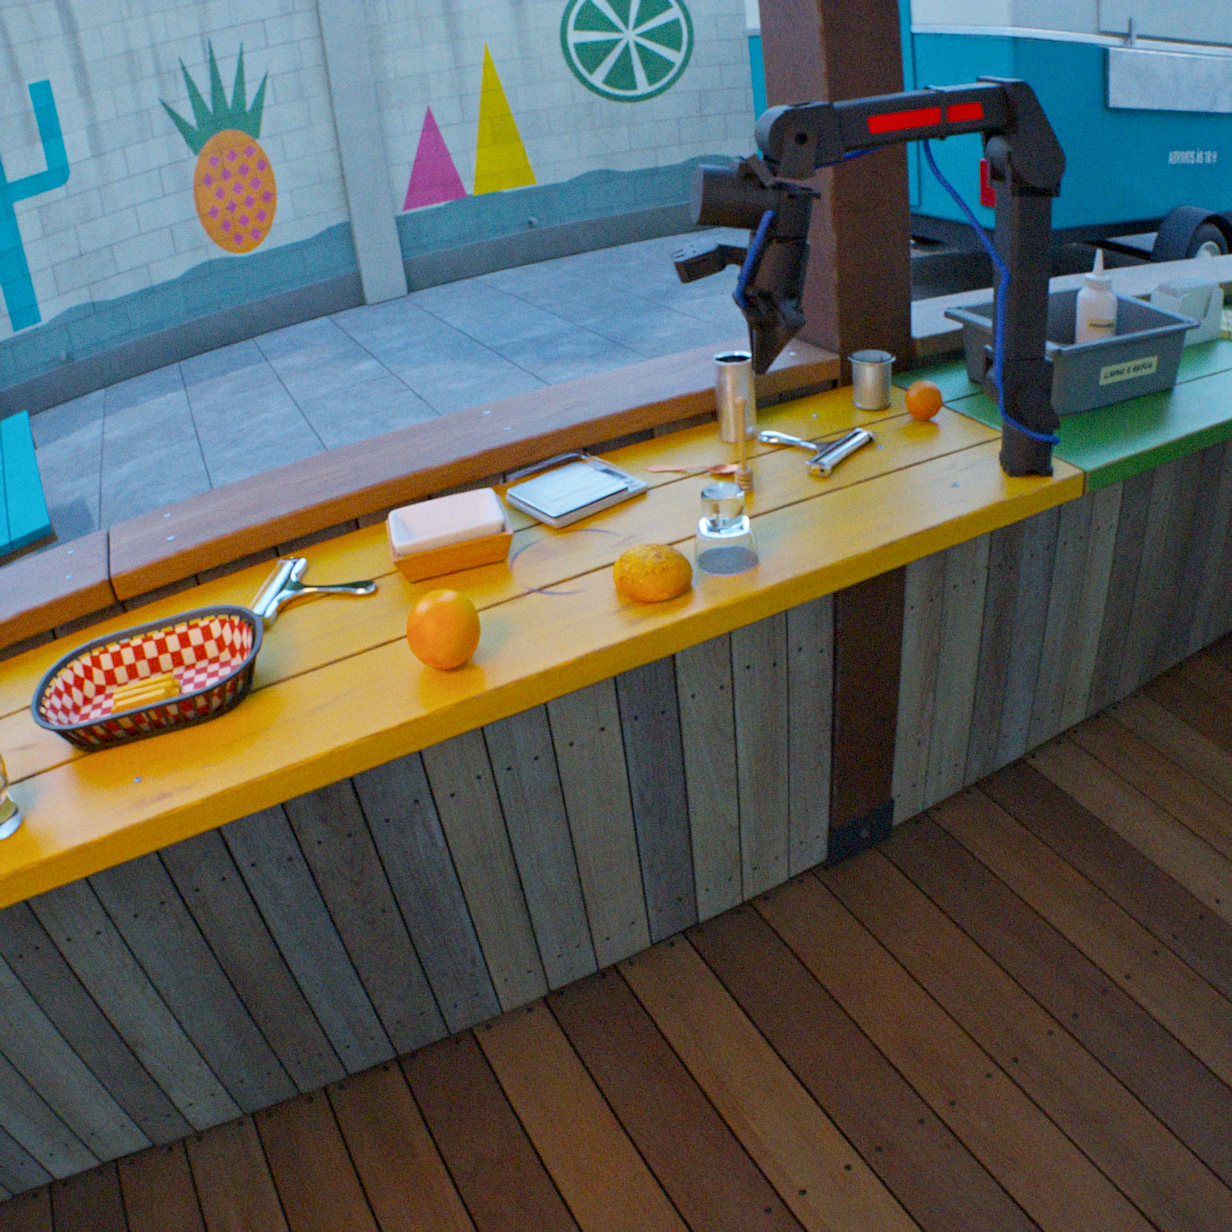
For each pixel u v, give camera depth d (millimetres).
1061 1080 1423
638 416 1224
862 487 1088
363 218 5824
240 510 1093
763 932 1772
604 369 4441
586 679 881
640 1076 1543
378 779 1317
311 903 1360
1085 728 2126
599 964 1719
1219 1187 1202
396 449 1185
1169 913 1663
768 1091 1495
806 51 1116
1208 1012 1467
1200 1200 1193
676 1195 1354
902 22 3850
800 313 942
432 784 1363
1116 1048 1451
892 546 984
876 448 1172
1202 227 4350
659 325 4965
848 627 1592
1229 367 1374
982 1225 1240
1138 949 1610
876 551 977
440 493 1168
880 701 1719
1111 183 4099
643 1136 1448
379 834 1360
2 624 952
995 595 1758
